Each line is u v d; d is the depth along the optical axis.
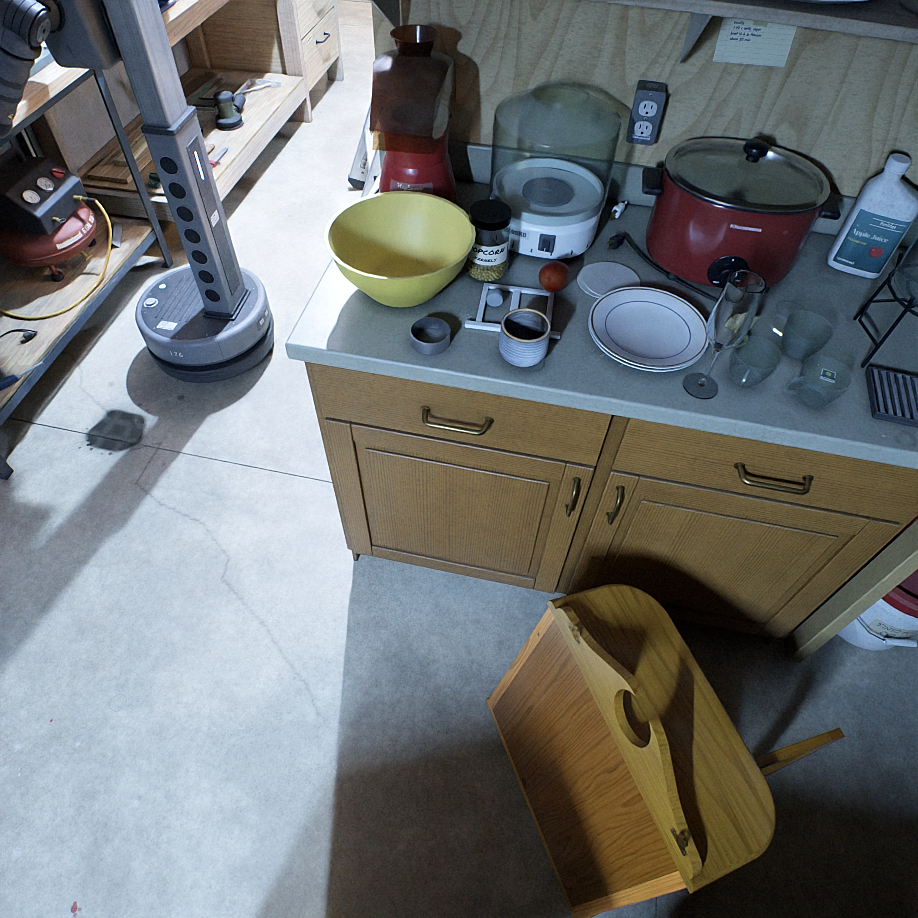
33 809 1.459
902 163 1.098
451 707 1.626
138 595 1.791
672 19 1.122
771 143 1.248
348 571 1.849
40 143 2.457
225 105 2.826
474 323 1.143
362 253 1.214
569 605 1.207
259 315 2.190
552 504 1.377
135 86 1.582
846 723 1.611
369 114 2.765
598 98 1.256
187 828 1.448
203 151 1.810
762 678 1.680
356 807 1.484
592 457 1.215
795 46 1.110
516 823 1.470
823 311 1.195
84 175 2.659
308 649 1.710
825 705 1.638
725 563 1.401
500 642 1.731
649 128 1.231
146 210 2.450
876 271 1.242
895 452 1.001
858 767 1.547
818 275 1.261
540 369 1.086
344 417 1.284
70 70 1.912
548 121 1.313
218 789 1.499
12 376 1.987
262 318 2.210
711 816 1.004
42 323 2.164
